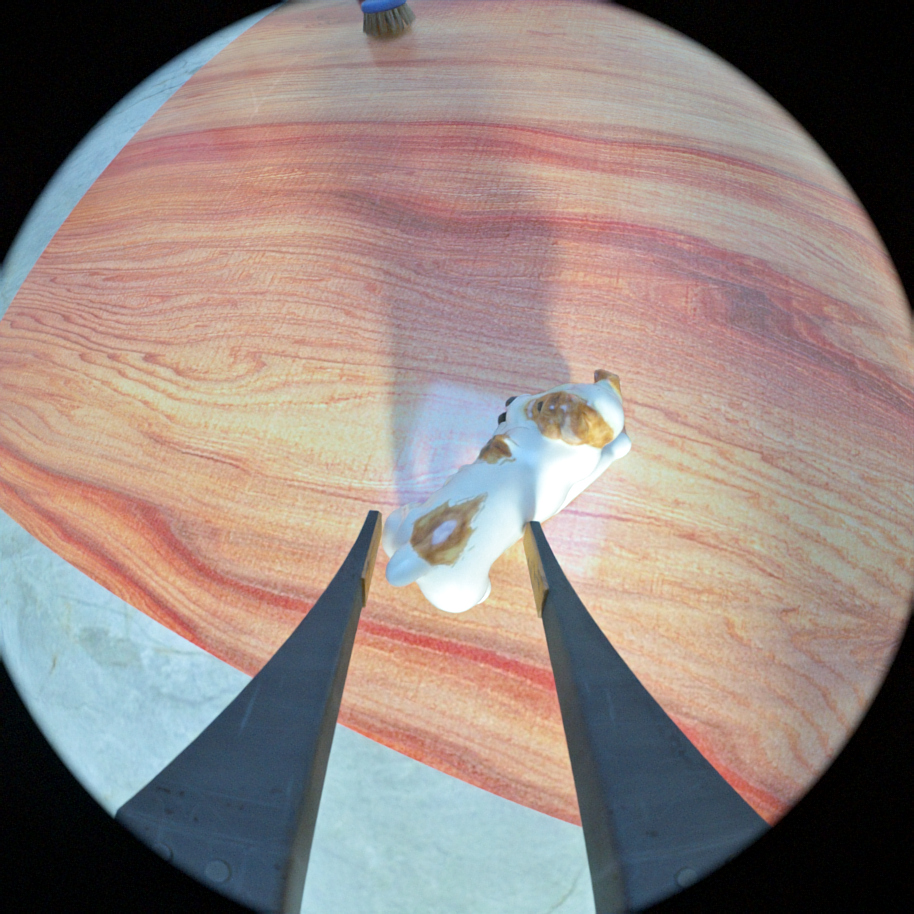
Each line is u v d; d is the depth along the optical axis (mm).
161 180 307
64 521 228
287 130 304
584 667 98
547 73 296
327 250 261
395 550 146
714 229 239
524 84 293
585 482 188
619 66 293
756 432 202
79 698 199
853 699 161
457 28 329
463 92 296
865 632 169
